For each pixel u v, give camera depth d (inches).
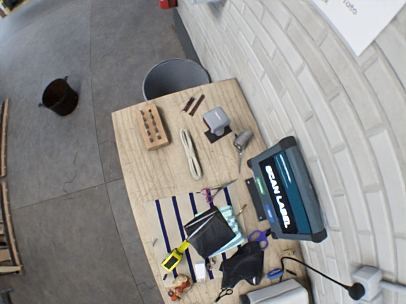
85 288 55.69
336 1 9.76
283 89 22.33
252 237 28.54
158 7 90.87
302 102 19.34
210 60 48.83
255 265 26.59
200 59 58.72
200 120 33.42
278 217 23.03
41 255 57.86
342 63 12.17
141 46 82.81
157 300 55.98
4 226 57.83
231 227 27.94
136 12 90.00
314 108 17.67
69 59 81.89
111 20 88.73
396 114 8.78
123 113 33.69
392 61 7.76
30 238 59.39
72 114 73.75
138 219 29.10
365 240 13.45
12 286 51.53
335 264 18.67
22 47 87.11
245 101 34.49
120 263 59.32
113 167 68.27
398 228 9.47
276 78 22.85
